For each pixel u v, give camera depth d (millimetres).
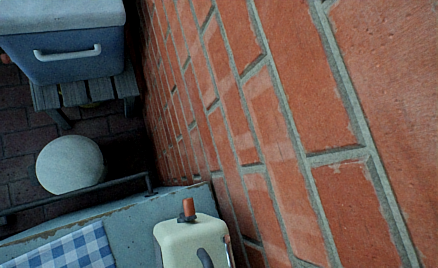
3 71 1173
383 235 172
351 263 203
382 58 148
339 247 212
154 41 697
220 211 485
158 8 587
